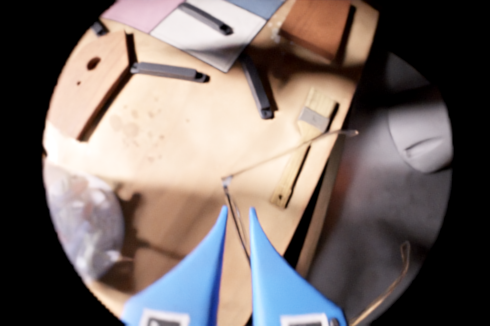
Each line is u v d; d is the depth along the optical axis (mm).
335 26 339
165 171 257
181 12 318
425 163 371
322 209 371
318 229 351
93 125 256
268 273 80
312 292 71
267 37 331
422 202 386
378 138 402
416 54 1564
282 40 334
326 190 387
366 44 367
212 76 298
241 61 303
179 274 77
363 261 339
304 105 303
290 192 275
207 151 271
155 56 293
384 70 454
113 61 268
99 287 210
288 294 71
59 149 240
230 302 232
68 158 240
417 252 358
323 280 322
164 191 252
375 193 373
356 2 404
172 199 251
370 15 399
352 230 349
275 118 297
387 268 342
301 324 59
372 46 468
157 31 302
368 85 432
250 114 293
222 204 258
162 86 283
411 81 465
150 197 247
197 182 260
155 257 232
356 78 340
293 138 294
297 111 305
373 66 450
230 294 234
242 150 279
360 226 353
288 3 361
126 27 299
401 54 1606
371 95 426
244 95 298
